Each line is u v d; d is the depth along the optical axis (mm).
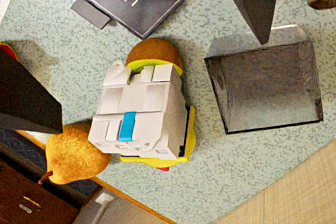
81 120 408
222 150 391
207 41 332
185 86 361
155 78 301
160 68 306
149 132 270
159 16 313
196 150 397
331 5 266
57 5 342
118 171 436
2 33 371
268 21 64
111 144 287
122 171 435
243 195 418
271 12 61
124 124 282
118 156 424
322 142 361
